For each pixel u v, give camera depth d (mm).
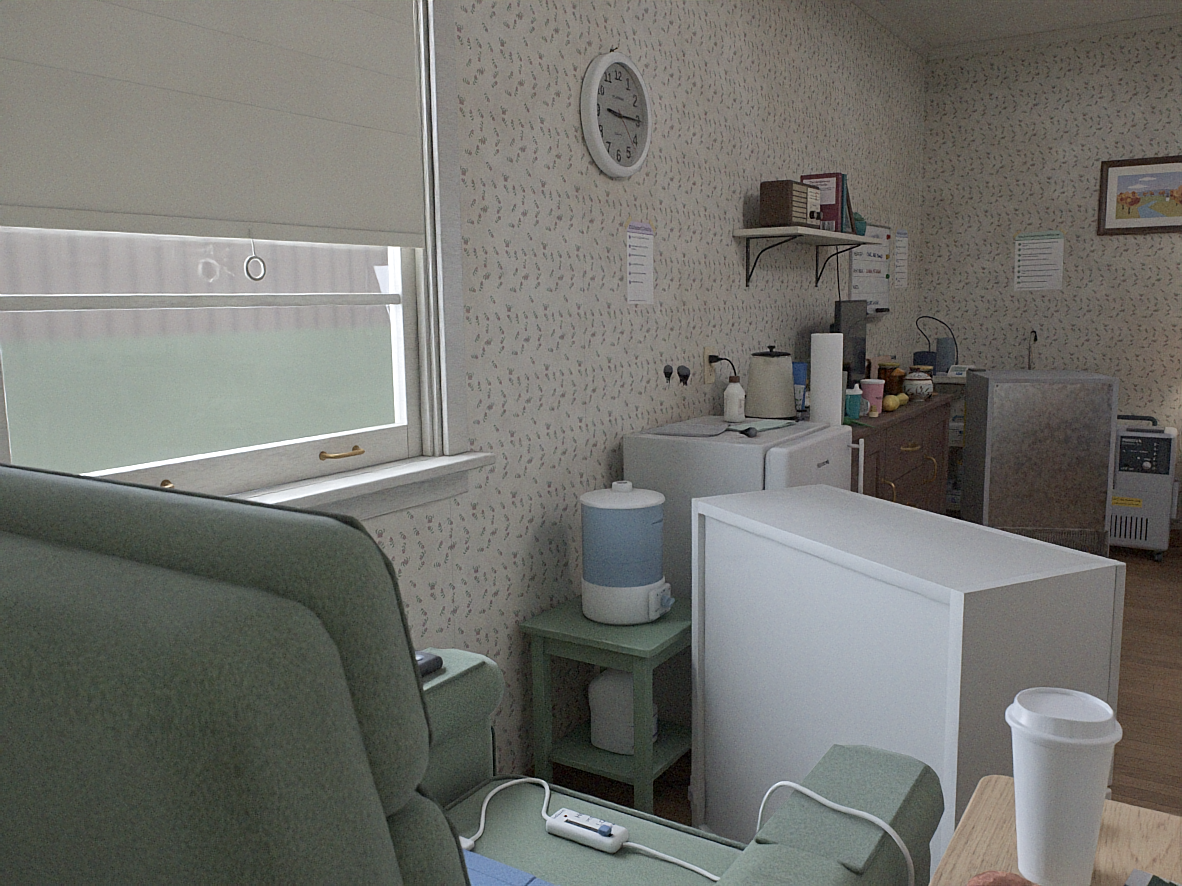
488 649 2165
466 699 1439
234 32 1524
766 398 2878
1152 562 4302
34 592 571
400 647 589
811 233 3081
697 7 2804
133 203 1399
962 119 4838
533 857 1249
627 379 2603
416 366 1962
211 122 1497
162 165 1433
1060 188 4644
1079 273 4646
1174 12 4277
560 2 2239
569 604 2343
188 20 1456
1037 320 4770
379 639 566
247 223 1558
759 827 1119
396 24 1816
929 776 1143
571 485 2406
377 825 575
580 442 2428
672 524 2454
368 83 1765
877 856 978
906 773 1126
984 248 4858
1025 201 4732
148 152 1413
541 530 2309
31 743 556
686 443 2404
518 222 2158
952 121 4864
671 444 2427
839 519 1871
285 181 1622
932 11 4214
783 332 3519
